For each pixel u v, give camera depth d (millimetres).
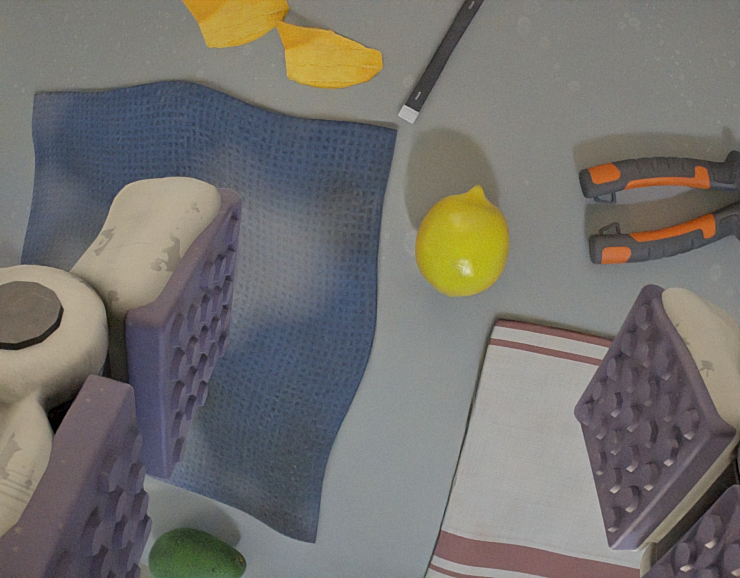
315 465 464
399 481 456
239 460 477
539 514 433
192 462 482
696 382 57
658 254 384
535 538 436
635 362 69
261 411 469
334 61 426
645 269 406
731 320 67
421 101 417
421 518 457
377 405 453
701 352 60
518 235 421
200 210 60
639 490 61
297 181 443
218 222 61
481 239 370
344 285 443
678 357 60
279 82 440
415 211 432
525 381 422
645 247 383
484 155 419
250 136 442
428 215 388
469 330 434
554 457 427
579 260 415
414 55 420
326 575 478
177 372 53
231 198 65
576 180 409
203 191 63
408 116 420
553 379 419
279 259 452
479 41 410
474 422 434
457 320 435
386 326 445
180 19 449
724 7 373
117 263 51
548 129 409
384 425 454
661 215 400
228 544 471
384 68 425
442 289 391
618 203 405
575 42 398
